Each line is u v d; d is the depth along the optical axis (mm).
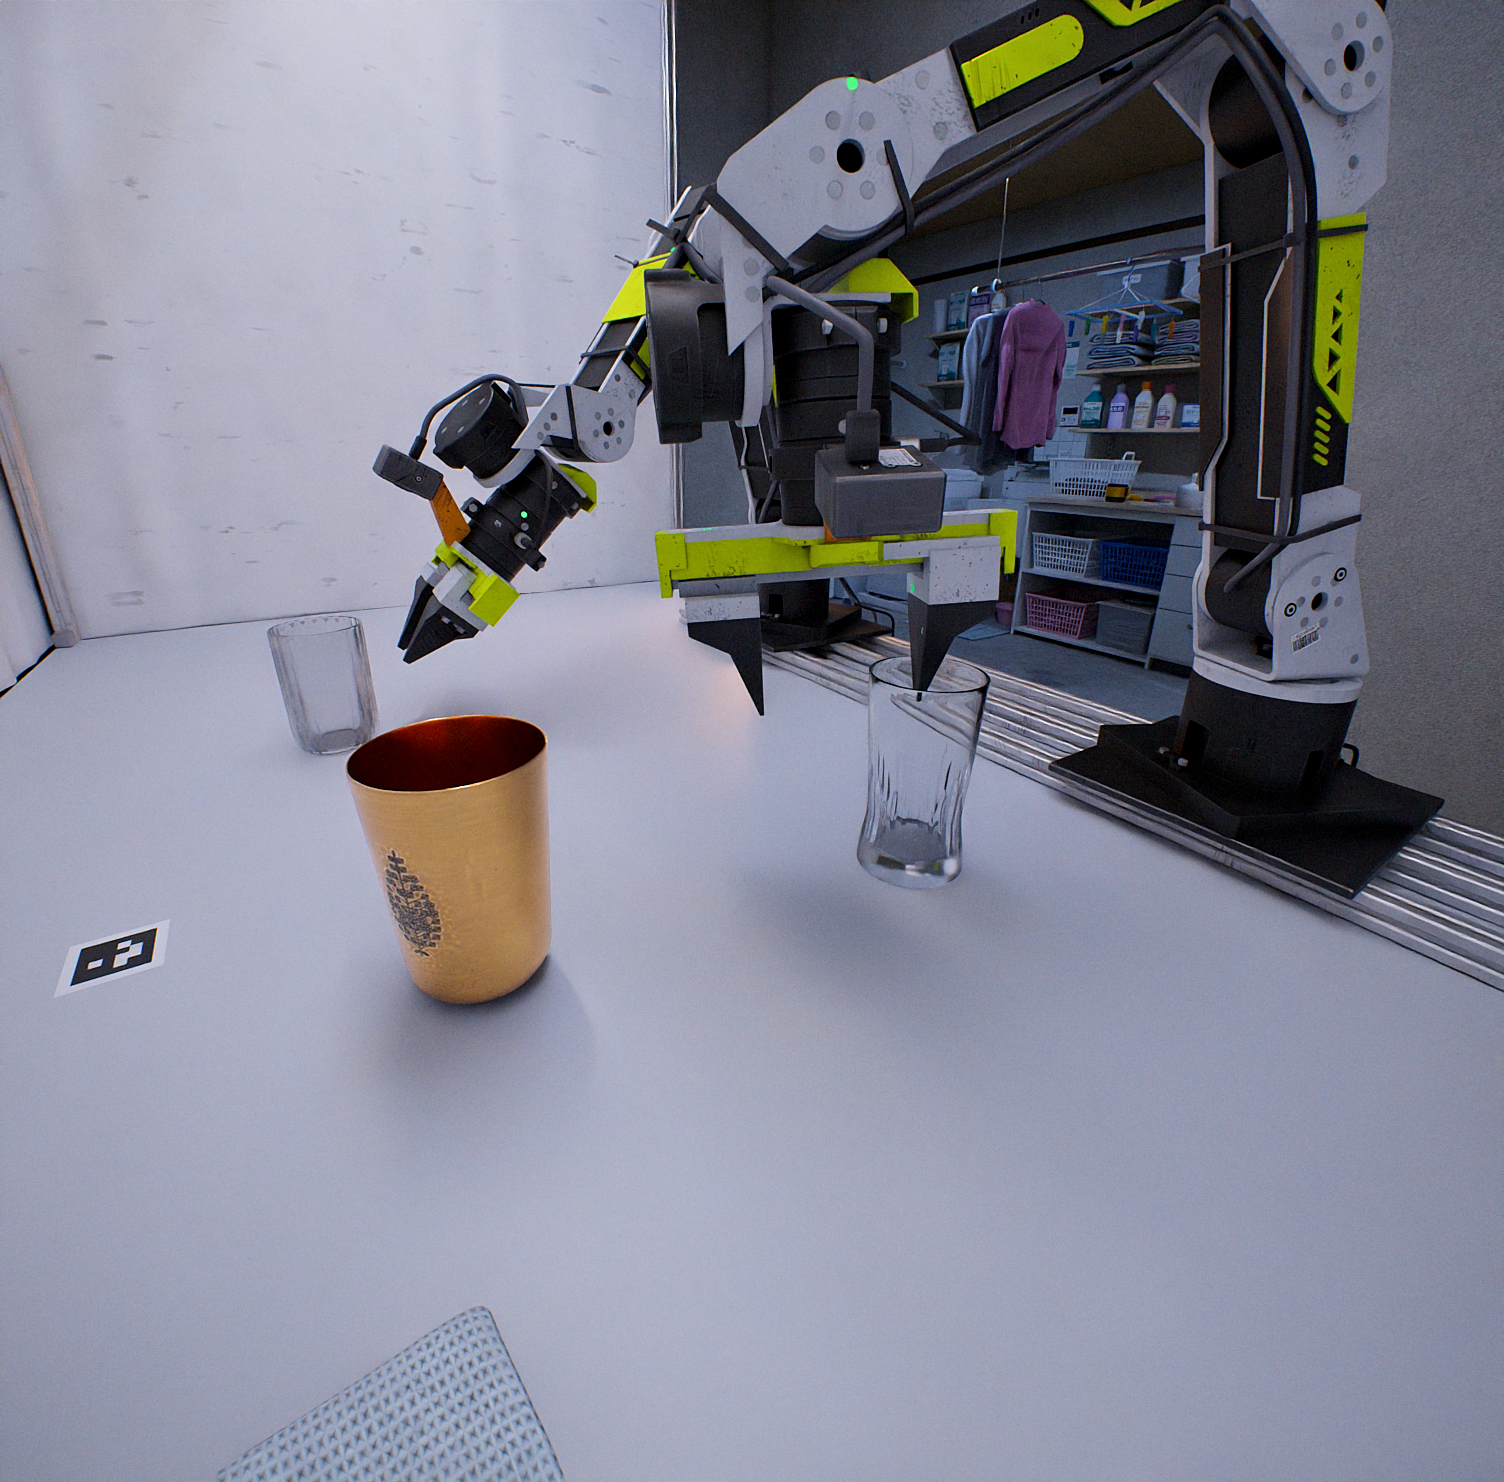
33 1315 181
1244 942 345
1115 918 363
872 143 267
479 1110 250
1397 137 1064
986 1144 241
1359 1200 219
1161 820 443
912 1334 186
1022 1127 247
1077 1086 264
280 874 386
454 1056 273
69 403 784
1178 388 3721
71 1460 153
